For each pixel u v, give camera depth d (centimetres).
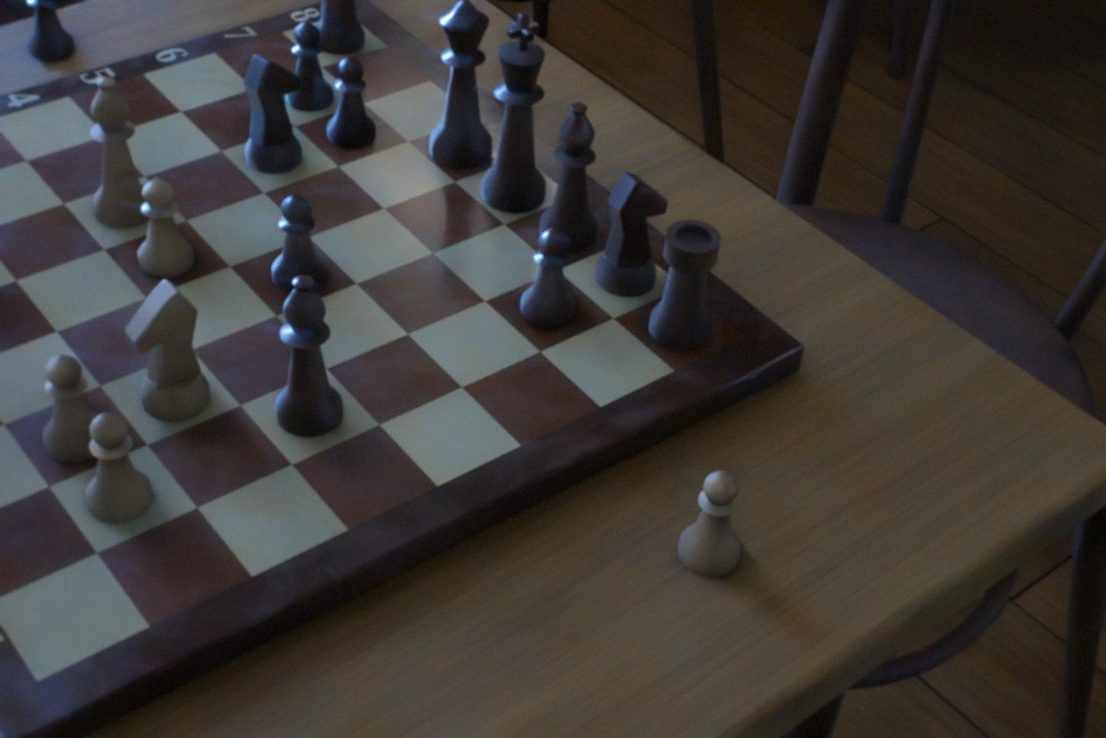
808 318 76.7
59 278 72.9
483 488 64.8
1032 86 237.0
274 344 70.5
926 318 77.3
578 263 76.2
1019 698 153.4
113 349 69.6
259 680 59.1
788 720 61.4
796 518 66.9
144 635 58.3
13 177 78.4
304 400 65.7
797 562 65.1
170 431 66.1
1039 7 255.0
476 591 62.9
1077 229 210.9
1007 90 235.8
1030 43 246.4
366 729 57.8
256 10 94.7
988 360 75.3
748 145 220.9
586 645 61.3
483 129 81.6
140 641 58.1
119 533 61.9
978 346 76.0
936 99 232.7
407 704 58.7
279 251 75.4
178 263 73.3
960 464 69.9
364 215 77.9
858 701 152.0
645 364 71.1
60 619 58.7
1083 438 71.7
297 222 71.4
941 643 118.0
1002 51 244.1
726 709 59.5
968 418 72.2
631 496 67.3
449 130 80.8
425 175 80.7
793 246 80.9
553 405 68.8
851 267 79.9
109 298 72.1
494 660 60.5
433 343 71.3
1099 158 223.8
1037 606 162.1
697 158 86.2
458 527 63.8
